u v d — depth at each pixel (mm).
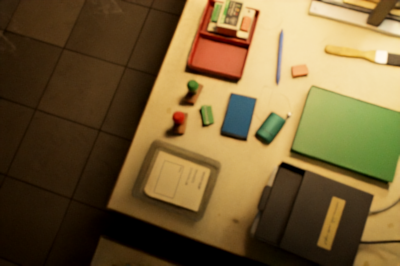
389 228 766
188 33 899
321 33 877
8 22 1976
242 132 820
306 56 866
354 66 853
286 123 831
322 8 876
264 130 812
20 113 1847
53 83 1874
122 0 1963
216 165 819
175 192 803
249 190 802
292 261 763
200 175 808
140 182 821
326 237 668
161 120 852
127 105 1821
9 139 1819
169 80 873
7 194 1755
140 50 1887
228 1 842
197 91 847
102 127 1803
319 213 678
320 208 680
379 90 836
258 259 768
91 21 1943
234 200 799
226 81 864
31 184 1761
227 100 853
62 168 1767
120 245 831
